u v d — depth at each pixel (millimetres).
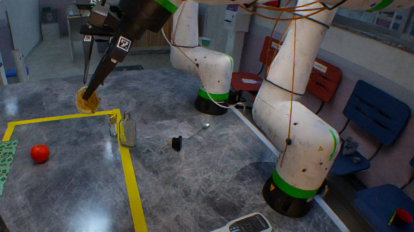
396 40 1114
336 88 1599
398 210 885
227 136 932
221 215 636
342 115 1579
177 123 1011
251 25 2539
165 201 684
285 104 607
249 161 810
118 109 1116
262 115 669
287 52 587
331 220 590
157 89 1288
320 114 1802
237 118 1042
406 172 1112
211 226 610
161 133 954
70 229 613
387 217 922
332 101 1657
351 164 1250
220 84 988
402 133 1124
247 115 2603
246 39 2711
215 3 326
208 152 855
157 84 1343
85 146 897
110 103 1167
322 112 1777
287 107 597
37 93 1299
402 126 1068
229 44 2732
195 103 1117
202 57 989
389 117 1200
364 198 1033
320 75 1673
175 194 703
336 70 1506
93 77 536
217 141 906
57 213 654
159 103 1157
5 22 3479
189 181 744
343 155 1319
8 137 959
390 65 1140
